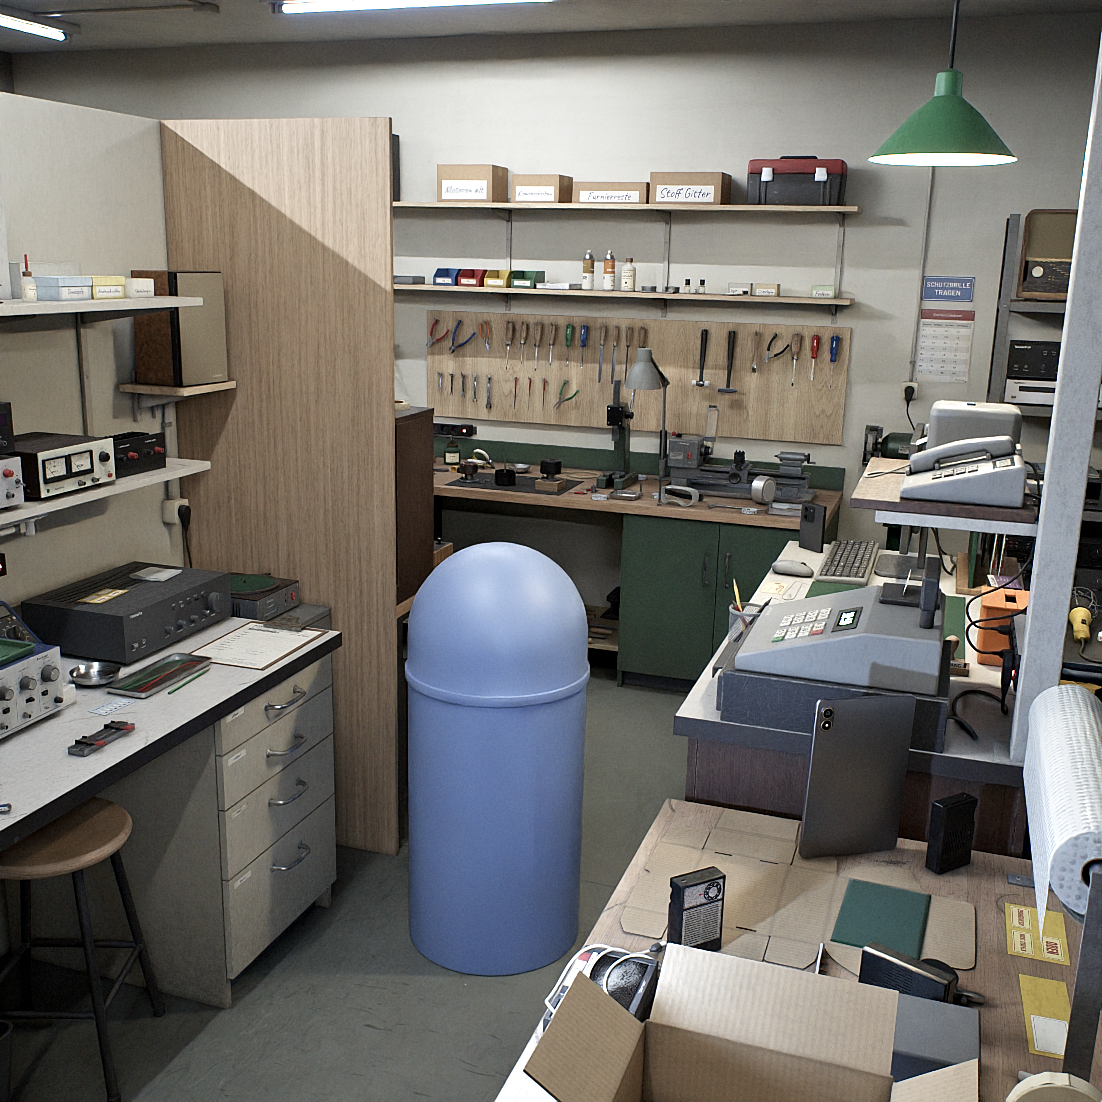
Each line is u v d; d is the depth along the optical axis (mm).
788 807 2141
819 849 1955
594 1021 1242
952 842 1915
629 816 3830
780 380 5096
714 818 2094
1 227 2581
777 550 4604
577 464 5491
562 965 3017
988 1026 1540
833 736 1907
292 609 3382
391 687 3411
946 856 1915
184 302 2912
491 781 2831
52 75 5962
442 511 5796
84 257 3020
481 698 2773
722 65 4904
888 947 1704
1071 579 1894
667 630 4830
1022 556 4583
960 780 2027
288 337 3264
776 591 2988
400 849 3582
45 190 2870
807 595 2950
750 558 4647
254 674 2746
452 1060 2652
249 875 2806
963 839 1929
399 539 3347
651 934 1725
